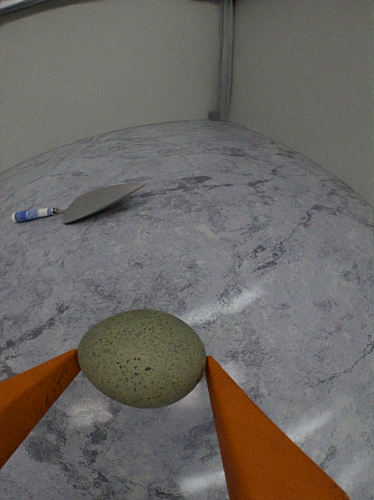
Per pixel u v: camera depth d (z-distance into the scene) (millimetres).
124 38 309
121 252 178
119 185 227
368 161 218
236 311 136
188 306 141
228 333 125
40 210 217
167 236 191
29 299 140
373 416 57
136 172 297
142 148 386
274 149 391
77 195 259
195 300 144
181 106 569
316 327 120
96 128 531
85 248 183
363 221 210
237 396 53
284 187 261
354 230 196
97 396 93
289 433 70
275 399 89
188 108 583
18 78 265
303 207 226
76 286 152
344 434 57
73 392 92
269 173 292
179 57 412
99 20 232
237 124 583
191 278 158
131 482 51
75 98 416
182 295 147
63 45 255
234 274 159
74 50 284
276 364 106
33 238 198
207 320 133
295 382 95
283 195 245
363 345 100
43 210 217
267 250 176
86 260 172
